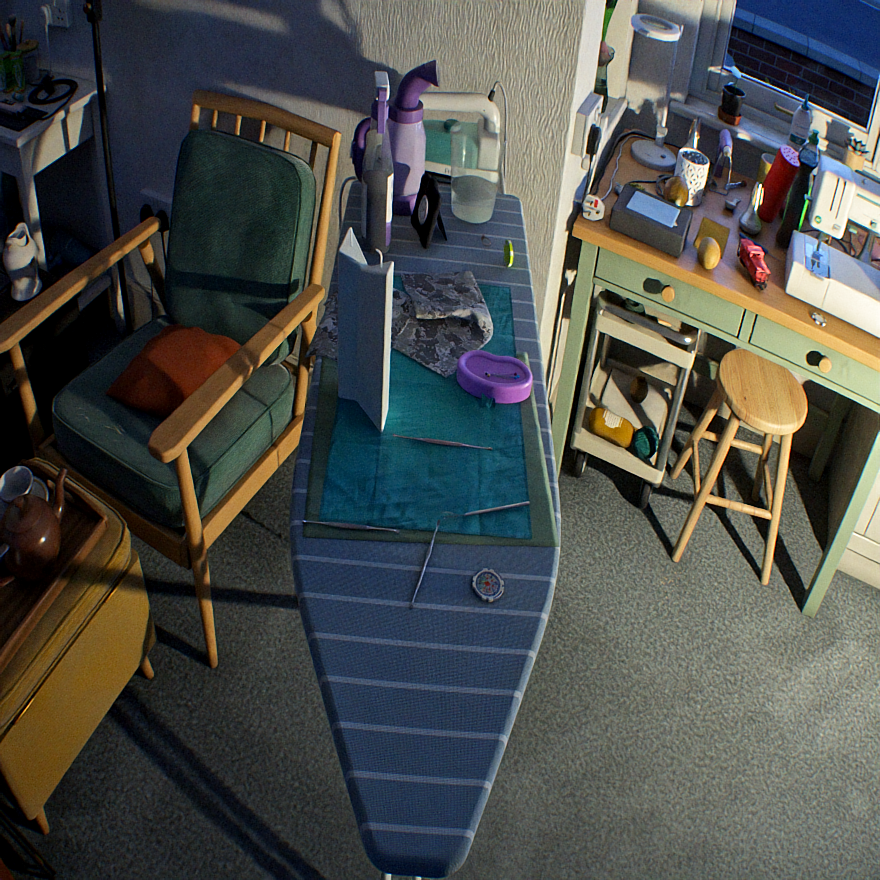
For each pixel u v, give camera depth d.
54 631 1.355
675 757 1.794
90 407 1.778
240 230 1.947
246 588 2.010
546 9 1.573
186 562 1.682
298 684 1.838
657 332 1.947
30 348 1.881
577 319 2.041
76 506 1.546
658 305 1.921
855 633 2.082
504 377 1.140
